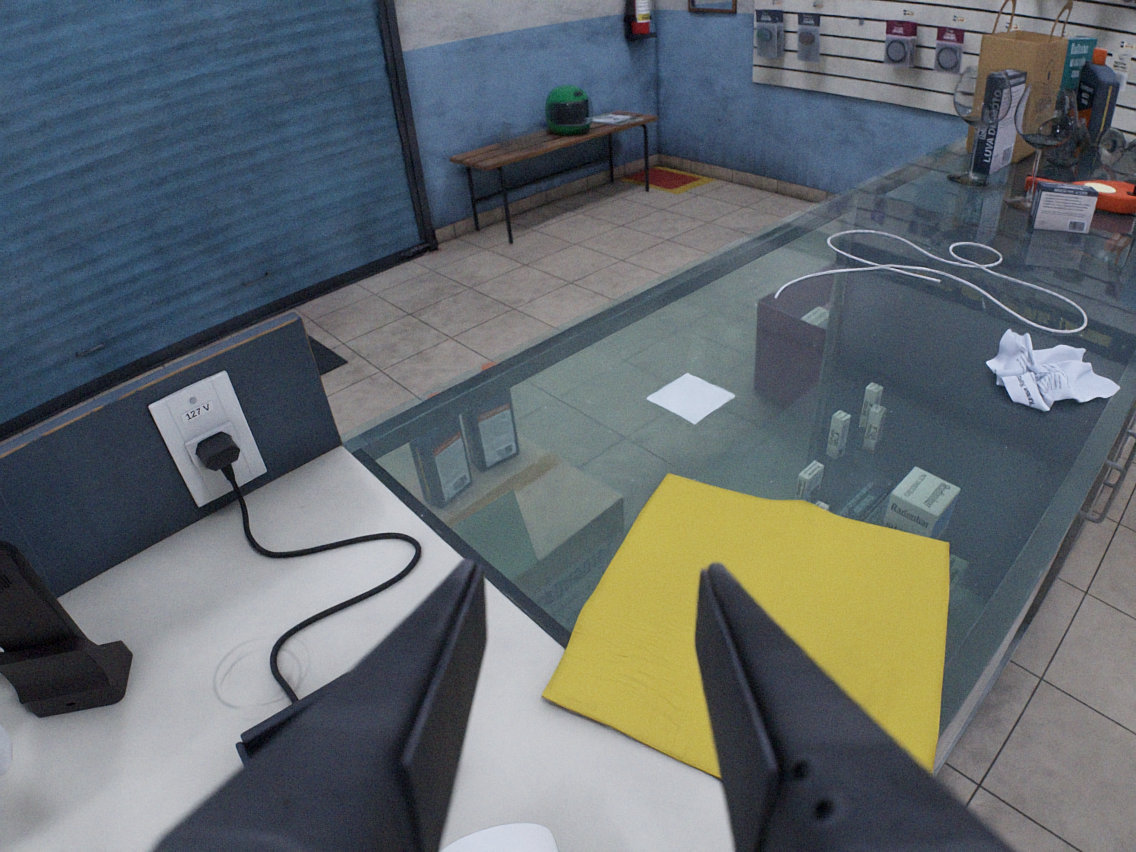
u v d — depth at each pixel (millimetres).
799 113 3635
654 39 4094
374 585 554
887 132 3311
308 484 664
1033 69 1241
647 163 4003
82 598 555
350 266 3353
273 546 597
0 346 2390
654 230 3614
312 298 3254
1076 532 1168
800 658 90
